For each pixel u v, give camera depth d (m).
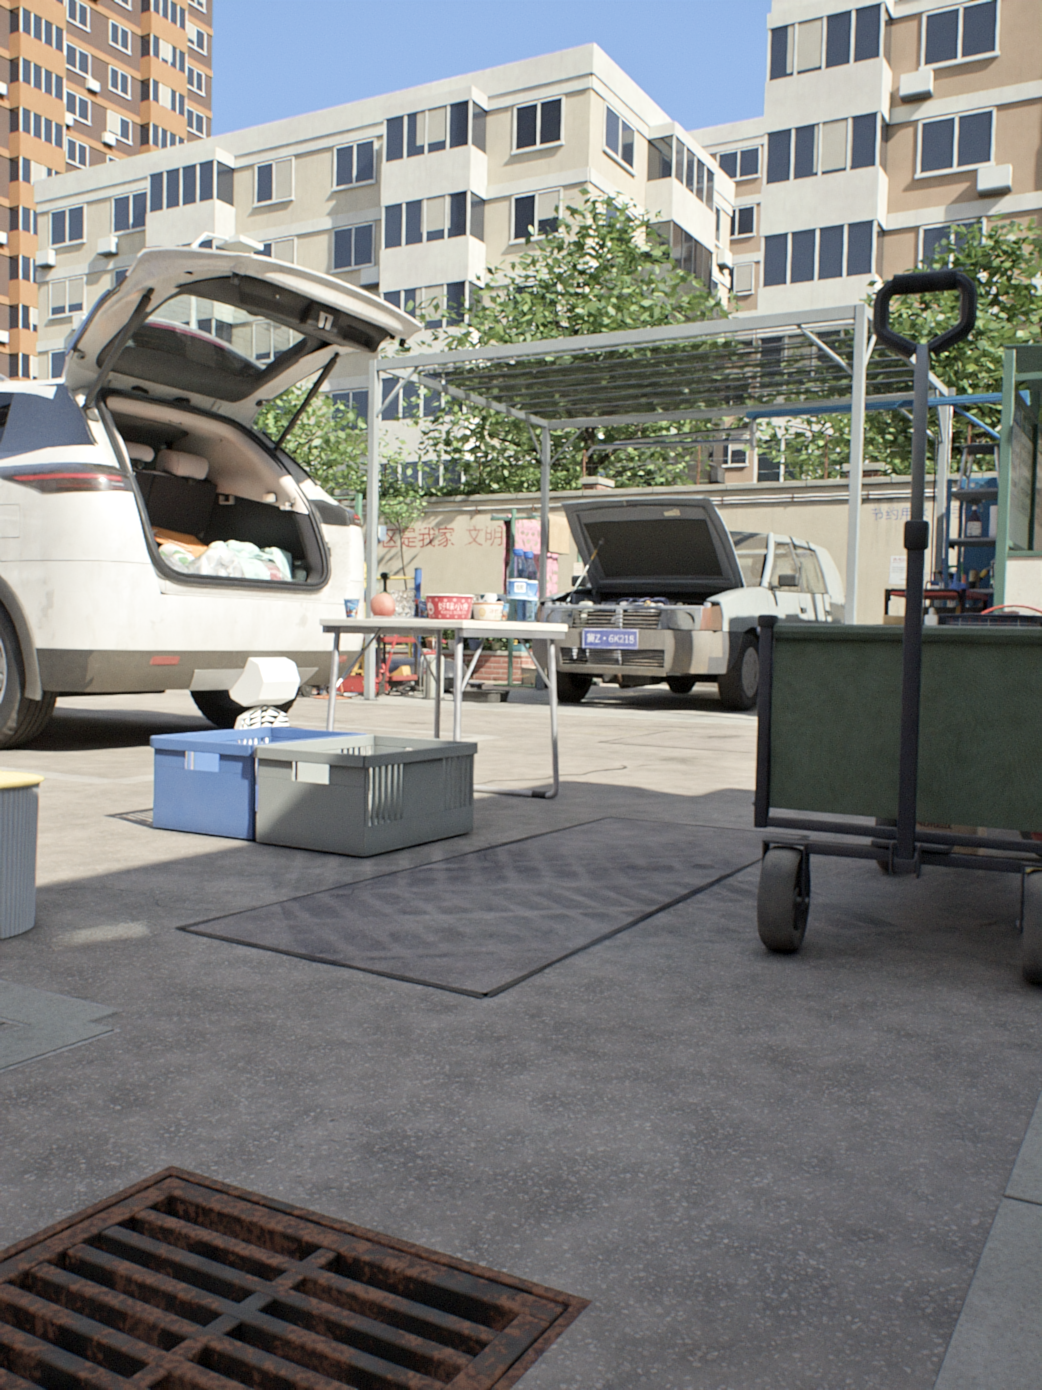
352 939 2.029
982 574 9.749
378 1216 1.068
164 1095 1.335
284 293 4.864
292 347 5.730
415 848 2.914
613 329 14.981
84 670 4.671
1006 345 7.074
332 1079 1.394
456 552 15.178
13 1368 0.869
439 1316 0.917
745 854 2.925
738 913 2.293
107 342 5.062
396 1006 1.673
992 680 1.862
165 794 3.081
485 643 14.644
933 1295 0.959
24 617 4.741
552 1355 0.867
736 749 5.780
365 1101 1.330
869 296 14.303
